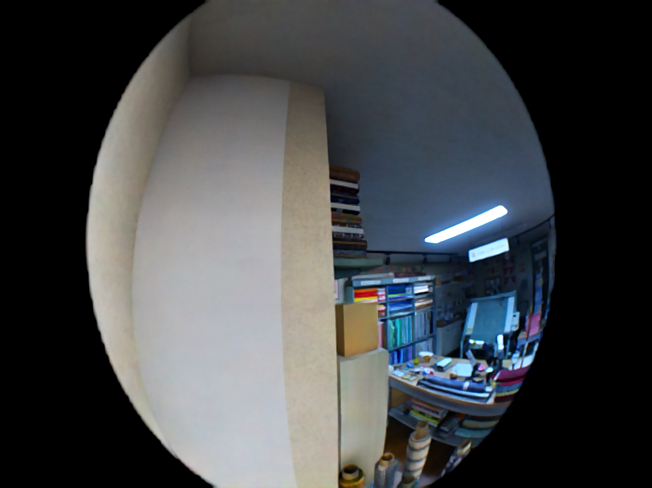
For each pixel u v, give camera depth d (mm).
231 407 290
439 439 1193
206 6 169
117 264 207
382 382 578
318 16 316
